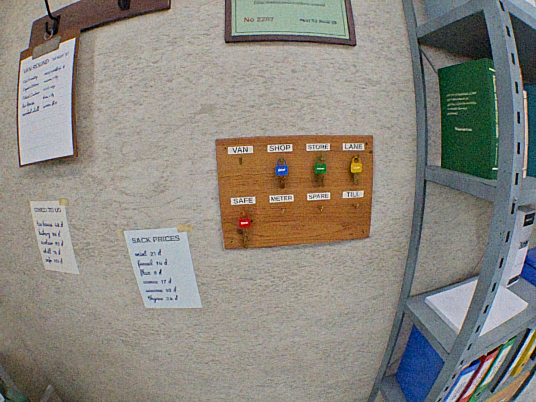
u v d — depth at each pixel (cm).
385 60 54.1
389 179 60.8
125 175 55.5
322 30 51.0
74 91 45.0
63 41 41.4
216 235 60.4
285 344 69.6
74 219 56.5
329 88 55.0
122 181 55.7
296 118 56.0
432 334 50.9
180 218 58.9
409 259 64.4
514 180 29.9
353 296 67.6
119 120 52.5
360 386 78.9
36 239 56.5
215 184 57.8
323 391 77.3
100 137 52.9
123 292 62.1
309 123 56.4
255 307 65.7
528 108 41.1
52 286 60.2
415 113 57.6
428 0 46.0
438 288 70.8
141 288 61.9
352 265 65.2
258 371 71.8
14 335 61.6
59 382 71.0
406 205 62.8
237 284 63.7
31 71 41.5
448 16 36.2
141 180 56.1
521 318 43.9
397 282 68.1
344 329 70.2
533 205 69.2
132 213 57.6
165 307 63.6
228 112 54.6
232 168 55.5
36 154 46.7
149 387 71.7
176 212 58.5
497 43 26.3
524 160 41.6
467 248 68.6
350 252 64.3
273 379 73.3
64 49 41.8
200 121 54.5
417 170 59.5
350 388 78.5
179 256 60.6
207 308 64.8
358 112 56.6
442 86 50.3
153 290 62.2
